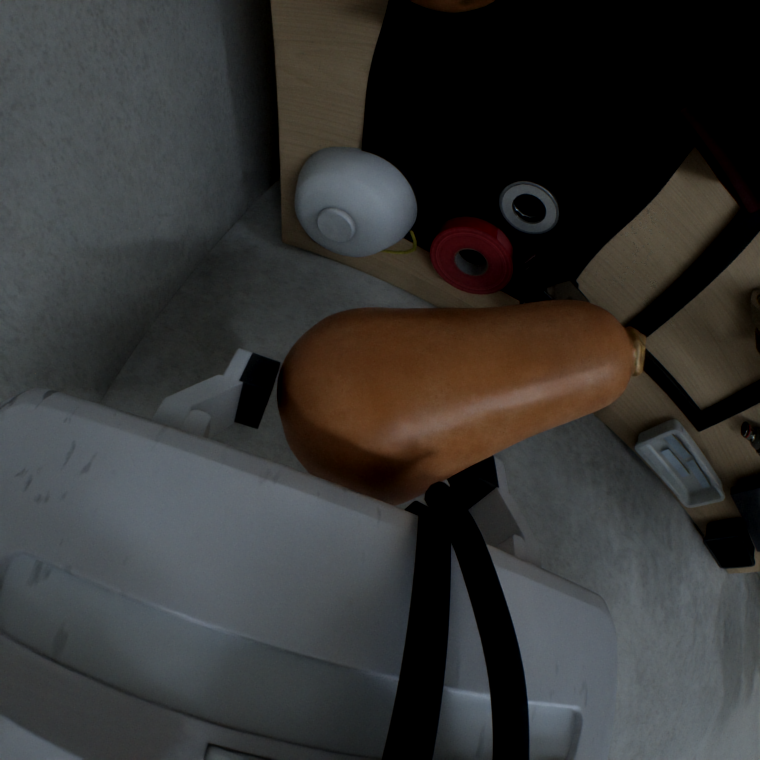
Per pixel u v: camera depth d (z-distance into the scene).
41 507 0.063
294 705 0.058
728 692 0.197
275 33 0.108
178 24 0.101
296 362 0.102
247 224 0.379
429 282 0.312
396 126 0.163
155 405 0.350
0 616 0.054
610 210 0.111
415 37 0.075
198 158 0.252
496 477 0.105
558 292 0.181
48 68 0.081
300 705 0.058
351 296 0.351
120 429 0.074
